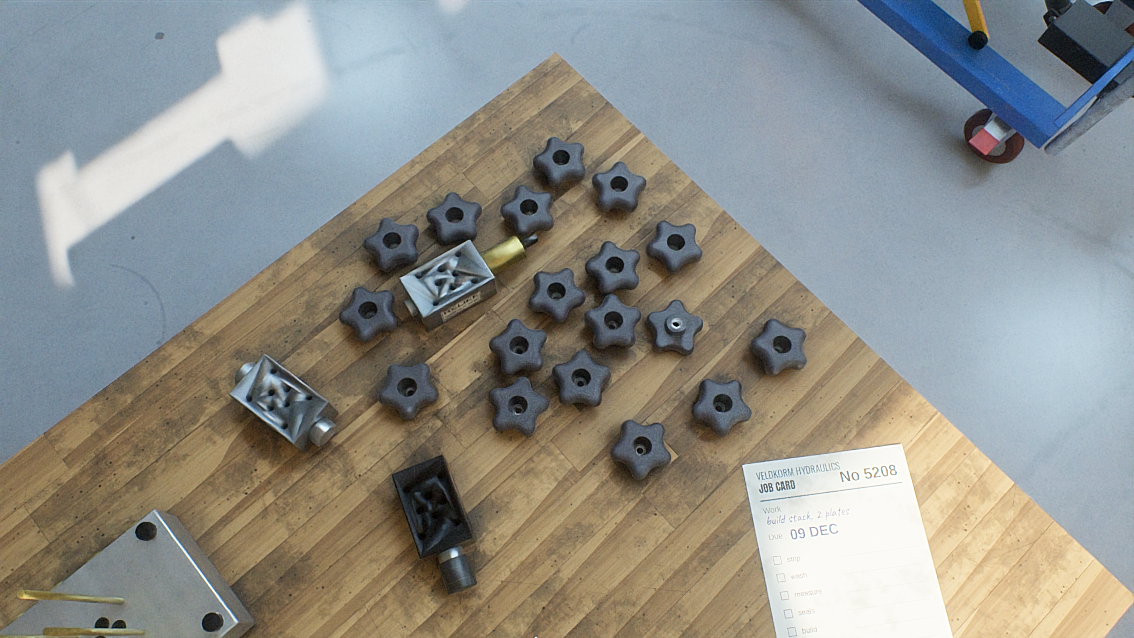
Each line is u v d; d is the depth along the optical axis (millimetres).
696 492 780
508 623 739
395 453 786
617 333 804
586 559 758
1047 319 1768
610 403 806
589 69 1949
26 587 741
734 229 869
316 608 740
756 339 806
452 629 736
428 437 792
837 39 1991
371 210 868
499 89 1927
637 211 874
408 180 880
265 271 843
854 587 754
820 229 1826
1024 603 753
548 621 740
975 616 749
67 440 784
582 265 852
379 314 805
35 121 1875
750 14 2010
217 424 792
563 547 761
